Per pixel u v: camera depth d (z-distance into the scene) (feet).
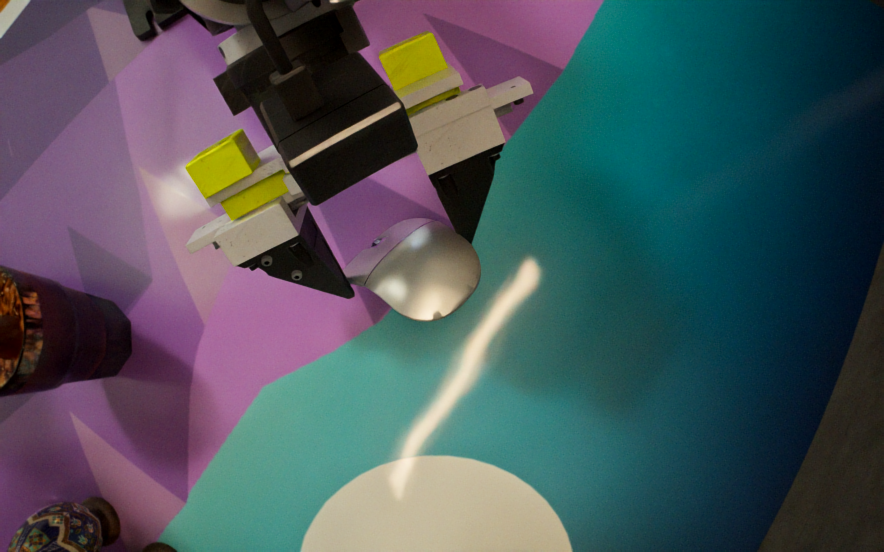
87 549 0.975
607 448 1.191
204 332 1.234
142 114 1.321
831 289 1.242
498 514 1.171
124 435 1.195
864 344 1.160
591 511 1.169
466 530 1.166
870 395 1.053
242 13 0.533
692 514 1.162
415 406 1.209
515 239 1.263
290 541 1.161
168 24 1.358
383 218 1.271
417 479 1.184
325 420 1.204
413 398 1.211
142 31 1.327
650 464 1.183
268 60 0.646
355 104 0.511
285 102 0.493
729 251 1.258
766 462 1.177
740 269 1.251
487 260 1.256
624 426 1.198
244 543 1.158
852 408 1.092
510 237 1.264
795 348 1.220
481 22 1.352
